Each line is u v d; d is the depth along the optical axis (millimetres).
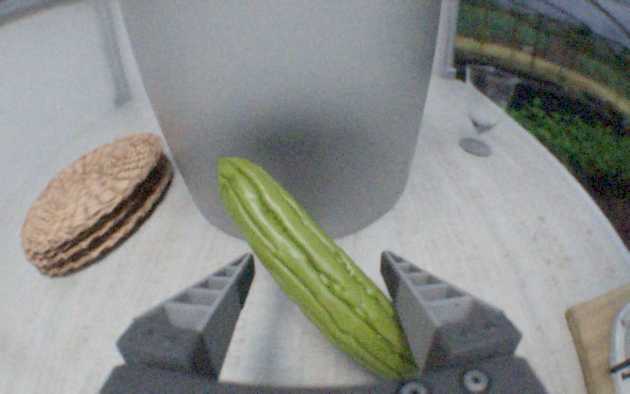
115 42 676
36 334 133
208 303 89
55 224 197
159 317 73
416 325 80
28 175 422
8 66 259
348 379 142
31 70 356
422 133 397
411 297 87
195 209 279
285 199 129
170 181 328
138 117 603
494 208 254
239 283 103
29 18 264
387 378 112
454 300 77
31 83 372
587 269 169
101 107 720
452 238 227
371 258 218
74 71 543
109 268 212
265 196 122
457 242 223
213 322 74
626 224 973
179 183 322
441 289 89
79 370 123
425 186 290
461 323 64
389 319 108
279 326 174
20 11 214
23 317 142
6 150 326
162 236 247
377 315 106
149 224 262
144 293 192
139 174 265
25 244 173
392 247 225
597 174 1164
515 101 2295
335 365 150
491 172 308
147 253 229
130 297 188
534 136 1363
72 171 297
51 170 431
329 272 110
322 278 110
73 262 198
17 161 374
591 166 1274
